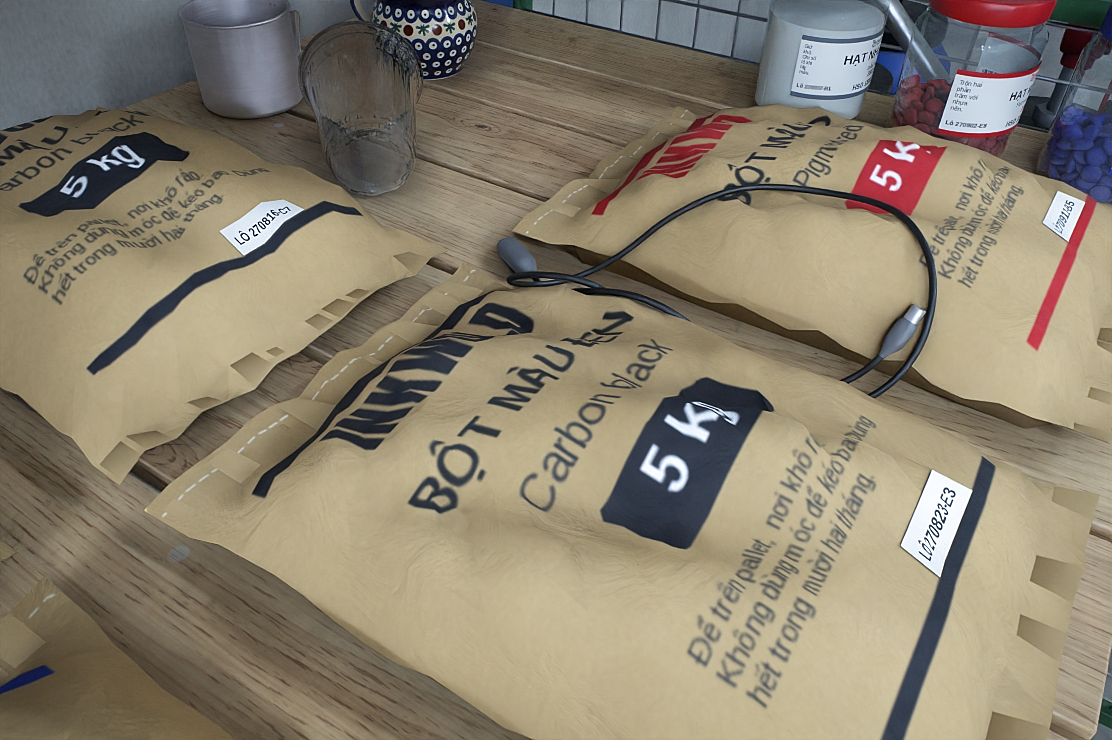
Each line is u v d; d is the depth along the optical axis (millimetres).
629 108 775
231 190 498
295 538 361
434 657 323
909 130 577
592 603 298
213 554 395
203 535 379
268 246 490
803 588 301
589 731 298
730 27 1925
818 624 294
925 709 293
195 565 390
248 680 348
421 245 554
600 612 296
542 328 442
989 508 353
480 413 363
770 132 570
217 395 447
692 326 437
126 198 488
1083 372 467
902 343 461
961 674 303
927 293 467
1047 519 388
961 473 366
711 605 294
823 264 484
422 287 559
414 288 558
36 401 431
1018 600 355
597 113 766
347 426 385
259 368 457
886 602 307
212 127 732
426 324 495
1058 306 470
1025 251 482
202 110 758
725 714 282
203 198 496
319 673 351
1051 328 455
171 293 449
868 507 337
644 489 335
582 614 297
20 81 708
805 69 708
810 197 523
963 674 304
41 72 719
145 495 421
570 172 682
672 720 283
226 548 372
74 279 439
